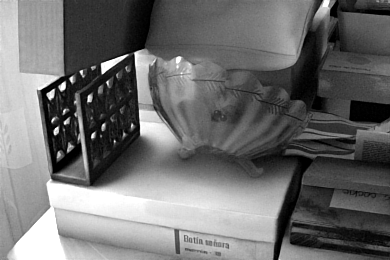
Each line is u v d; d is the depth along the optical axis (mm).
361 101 934
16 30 874
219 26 857
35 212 994
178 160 872
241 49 858
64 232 856
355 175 712
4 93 891
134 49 895
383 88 887
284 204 773
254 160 865
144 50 1015
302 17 859
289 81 928
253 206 756
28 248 834
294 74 934
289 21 832
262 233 747
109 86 832
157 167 855
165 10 876
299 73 975
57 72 713
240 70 949
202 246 788
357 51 987
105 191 799
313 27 1114
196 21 871
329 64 930
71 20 708
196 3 865
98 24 774
